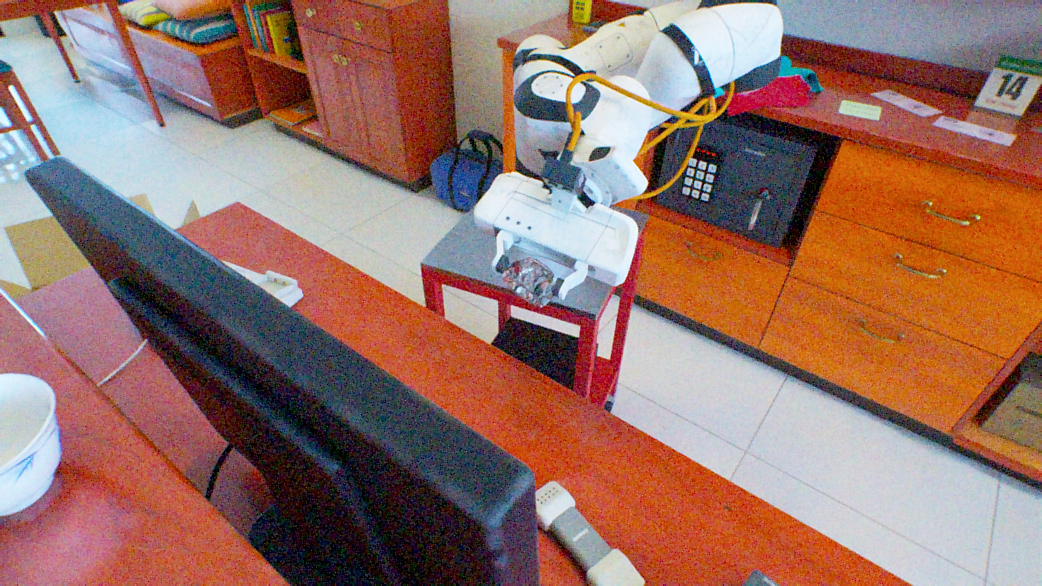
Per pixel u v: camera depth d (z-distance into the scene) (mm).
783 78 1506
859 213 1427
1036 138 1296
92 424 372
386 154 2620
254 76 3016
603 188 696
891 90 1510
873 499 1543
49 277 1706
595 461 739
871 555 1427
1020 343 1358
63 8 2690
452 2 2367
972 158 1218
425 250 2380
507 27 2265
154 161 2933
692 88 797
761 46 794
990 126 1343
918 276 1419
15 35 4456
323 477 344
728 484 717
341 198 2684
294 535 595
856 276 1514
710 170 1632
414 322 933
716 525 675
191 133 3188
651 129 866
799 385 1848
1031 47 1380
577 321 1076
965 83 1478
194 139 3131
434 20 2356
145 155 2981
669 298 1947
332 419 302
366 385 298
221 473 718
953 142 1273
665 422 1728
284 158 2979
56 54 4143
